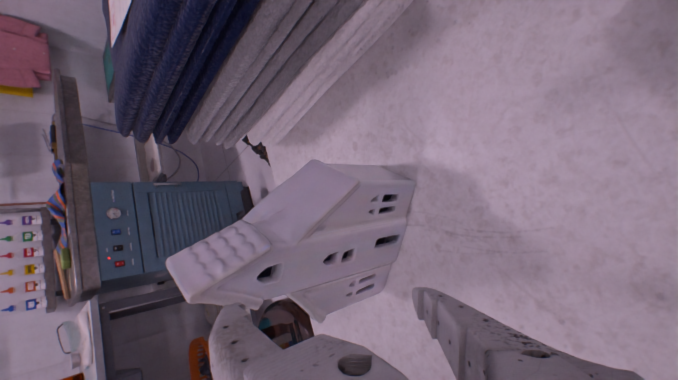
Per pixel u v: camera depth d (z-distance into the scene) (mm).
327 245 180
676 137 136
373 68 250
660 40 139
